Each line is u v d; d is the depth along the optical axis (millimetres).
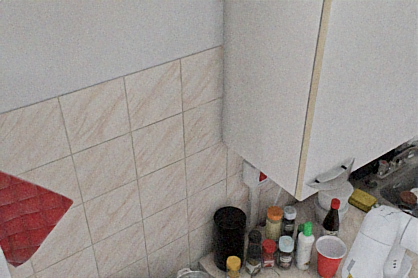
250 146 1230
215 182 1420
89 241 1217
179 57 1102
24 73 896
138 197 1247
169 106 1155
